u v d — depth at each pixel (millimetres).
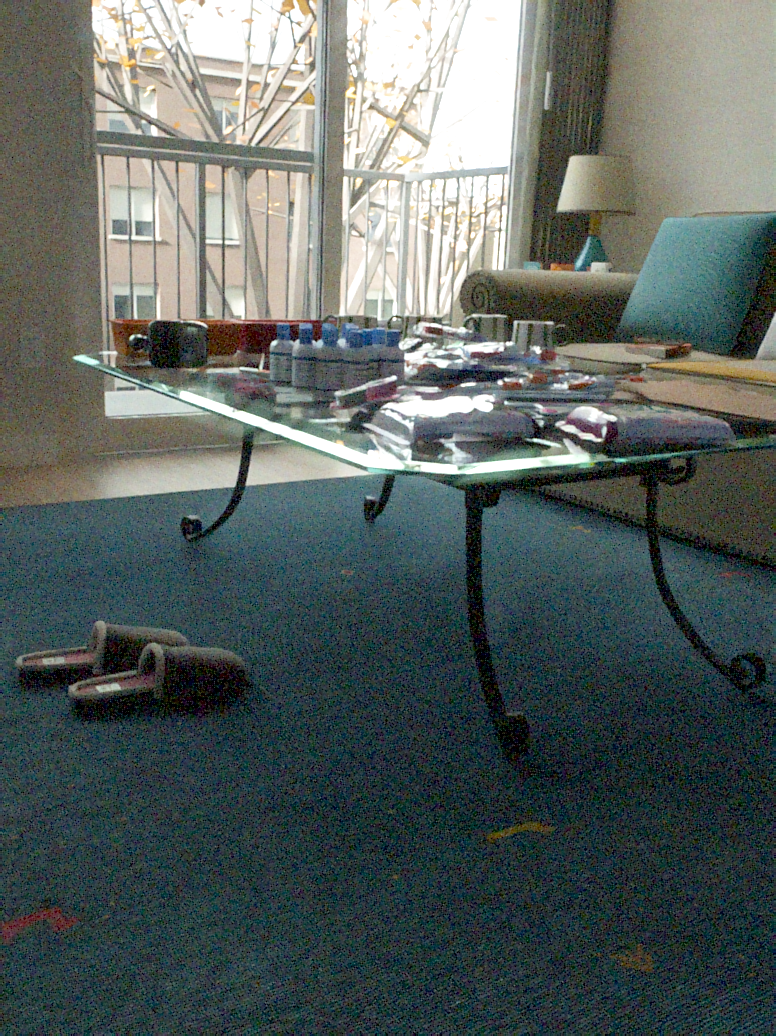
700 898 1059
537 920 1013
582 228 3804
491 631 1803
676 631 1841
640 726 1453
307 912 1011
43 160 2855
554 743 1390
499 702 1397
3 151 2795
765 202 3213
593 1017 881
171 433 3295
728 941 990
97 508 2519
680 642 1787
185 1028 854
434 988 913
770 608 1989
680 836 1174
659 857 1131
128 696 1440
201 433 3351
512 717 1323
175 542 2271
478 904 1035
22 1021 854
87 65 2891
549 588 2056
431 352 1887
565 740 1400
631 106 3641
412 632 1782
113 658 1527
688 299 2849
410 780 1276
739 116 3262
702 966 952
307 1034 853
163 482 2881
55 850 1098
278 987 906
